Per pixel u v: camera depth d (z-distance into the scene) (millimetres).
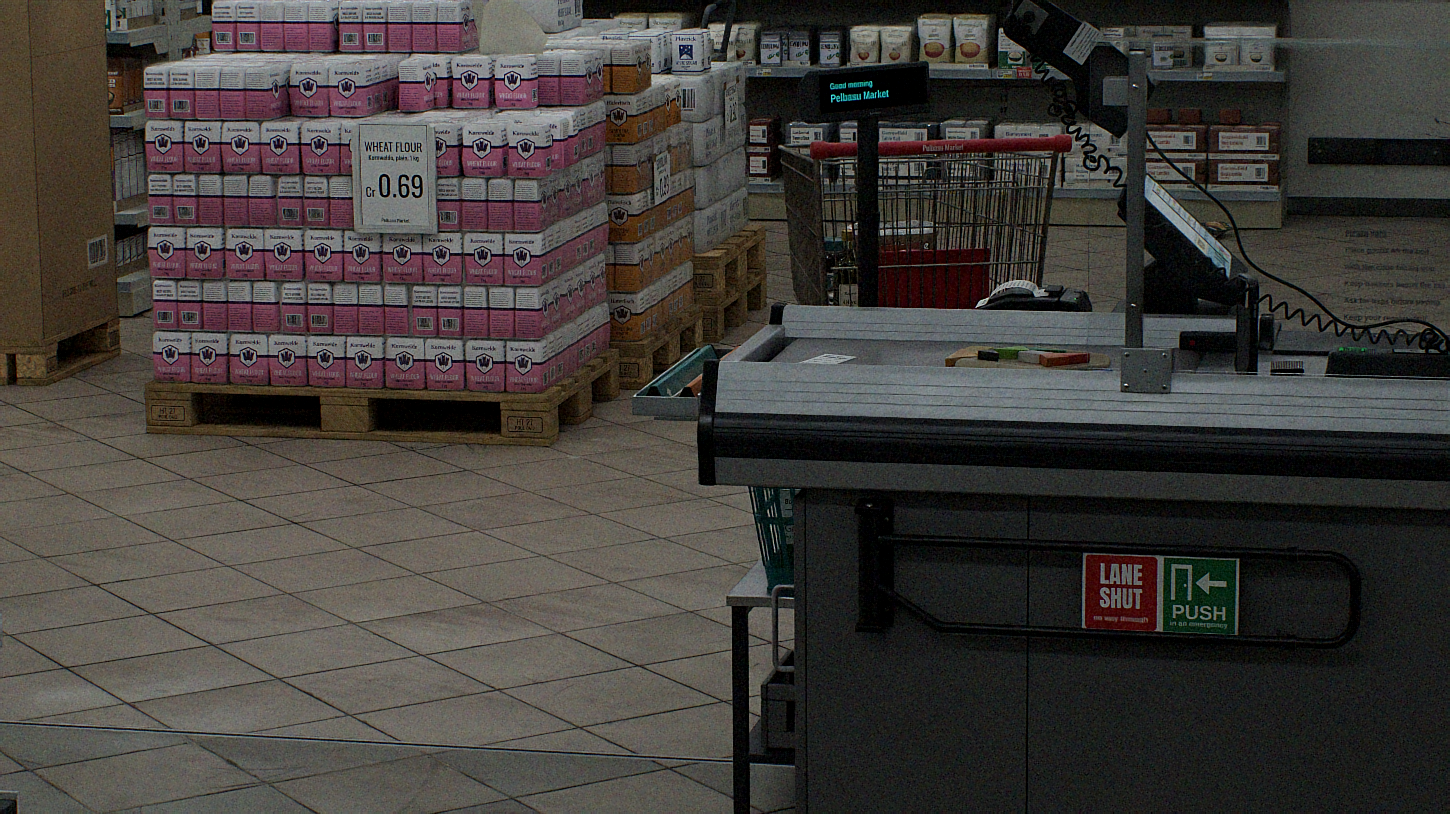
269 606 7474
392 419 9683
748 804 5816
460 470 8949
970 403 4816
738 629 5751
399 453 9186
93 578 7756
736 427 4875
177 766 6251
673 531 8188
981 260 7699
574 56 9617
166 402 9479
